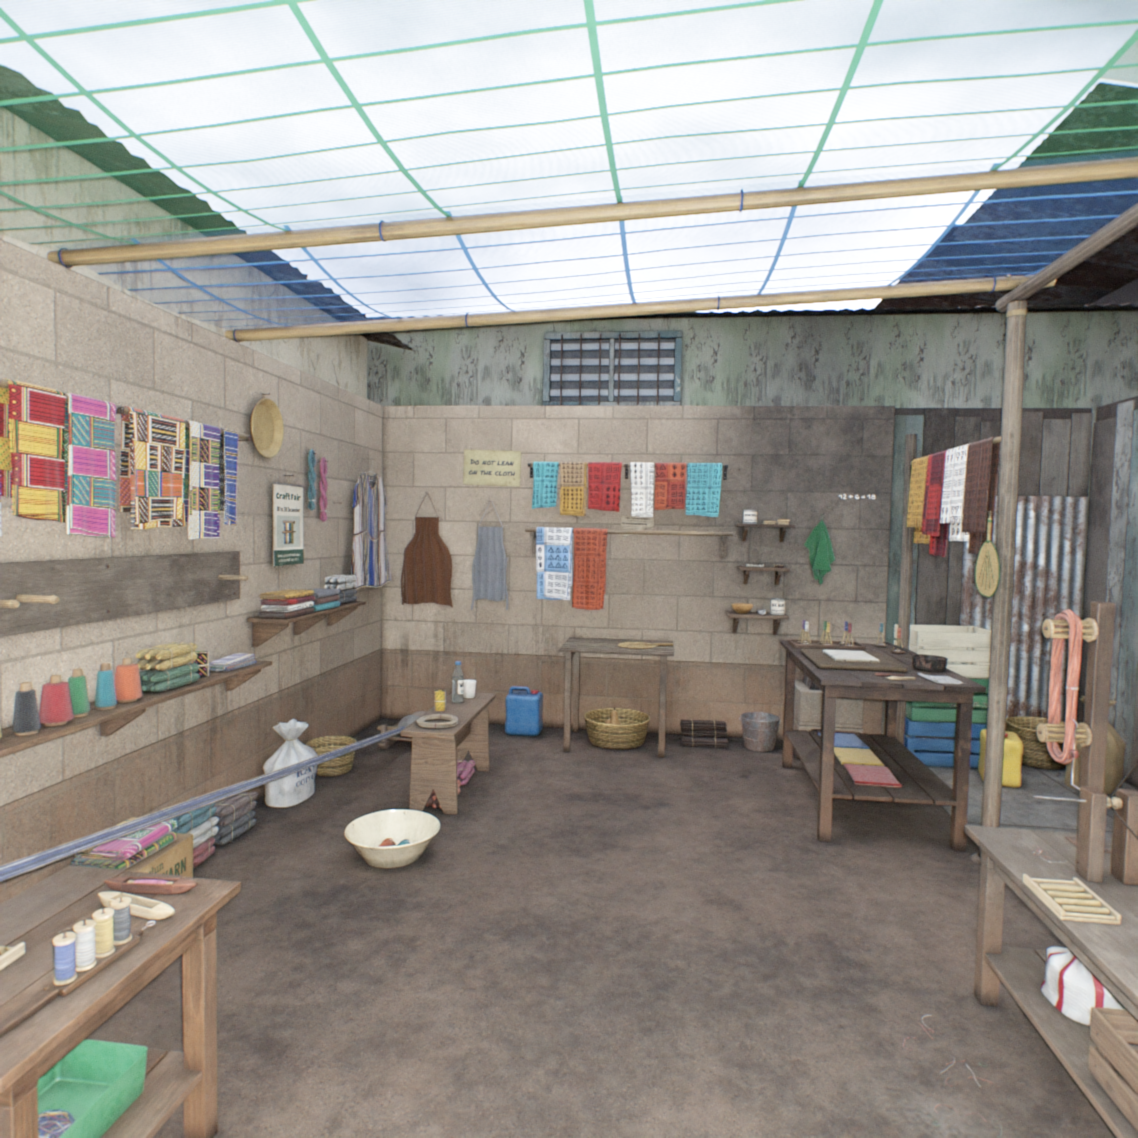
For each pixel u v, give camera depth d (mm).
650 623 4975
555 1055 1930
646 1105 1769
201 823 2947
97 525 2473
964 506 3415
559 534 4872
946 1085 1853
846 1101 1794
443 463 5100
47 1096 1527
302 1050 1930
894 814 3641
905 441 4294
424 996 2162
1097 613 2063
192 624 3120
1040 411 4660
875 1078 1872
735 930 2553
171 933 1463
